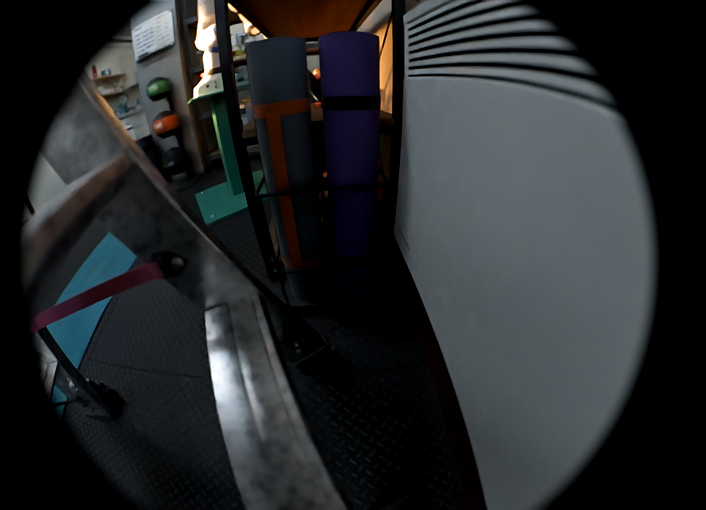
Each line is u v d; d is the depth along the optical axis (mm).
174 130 1321
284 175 416
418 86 265
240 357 261
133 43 847
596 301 79
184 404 446
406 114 332
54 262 67
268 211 1127
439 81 210
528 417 124
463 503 266
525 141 121
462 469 304
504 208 162
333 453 386
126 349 543
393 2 289
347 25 671
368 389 494
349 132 378
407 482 326
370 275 636
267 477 158
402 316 644
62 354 225
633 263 54
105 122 126
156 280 787
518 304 153
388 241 705
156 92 1053
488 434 172
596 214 76
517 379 146
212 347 269
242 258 864
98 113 116
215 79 841
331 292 618
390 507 251
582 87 59
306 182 447
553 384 106
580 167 81
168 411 424
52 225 59
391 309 665
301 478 160
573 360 92
